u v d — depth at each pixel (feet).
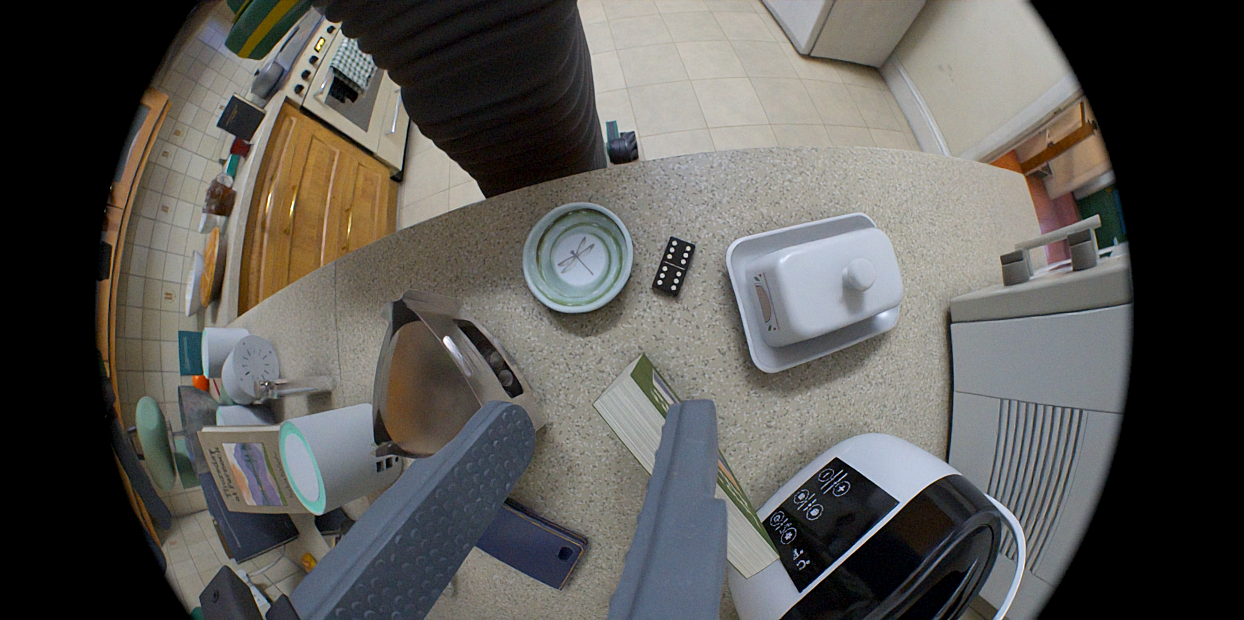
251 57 0.354
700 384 0.895
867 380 0.827
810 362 0.858
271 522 0.927
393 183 4.346
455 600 0.935
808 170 0.893
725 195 0.921
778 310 0.731
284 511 0.867
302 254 2.406
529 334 0.963
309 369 1.093
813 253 0.682
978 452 0.542
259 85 1.384
